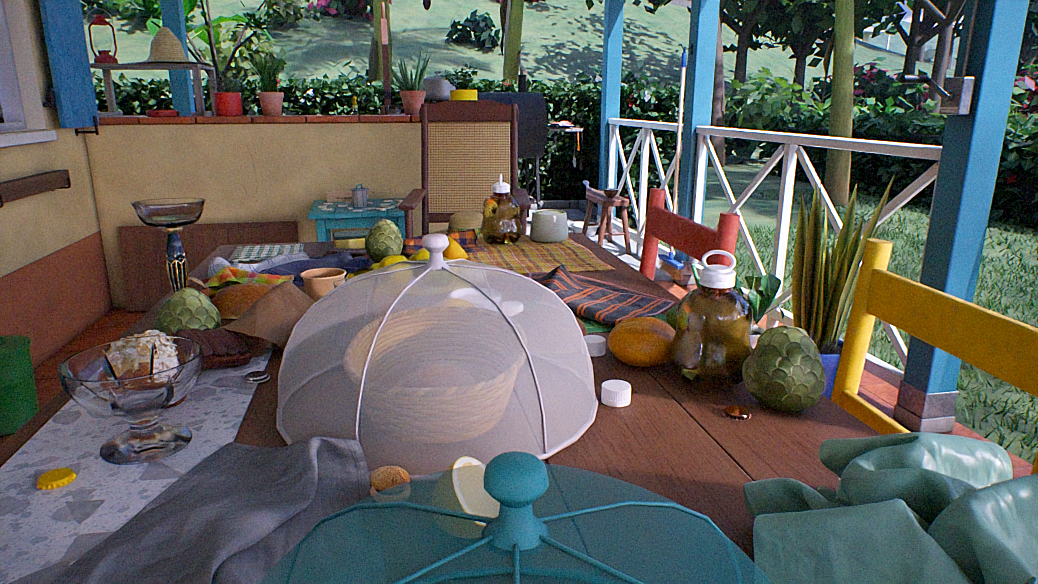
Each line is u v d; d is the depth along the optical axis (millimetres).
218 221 3732
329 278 1129
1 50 2962
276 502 593
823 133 9394
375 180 3826
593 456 679
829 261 2560
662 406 790
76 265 3337
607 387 792
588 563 295
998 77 2022
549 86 6867
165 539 525
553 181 7244
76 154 3405
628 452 687
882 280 928
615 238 5618
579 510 329
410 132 3791
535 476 294
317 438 619
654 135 5951
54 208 3151
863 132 8458
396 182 3850
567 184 7190
